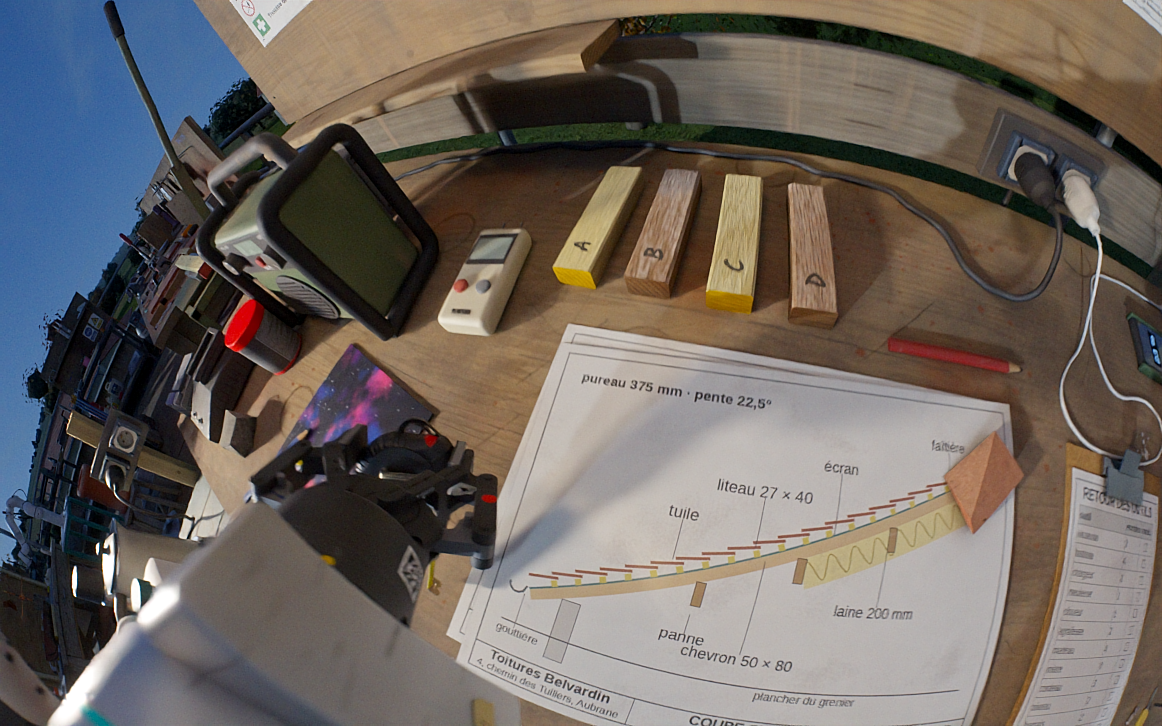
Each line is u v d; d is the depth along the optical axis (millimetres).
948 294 260
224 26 369
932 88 224
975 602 144
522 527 283
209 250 348
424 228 433
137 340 2942
